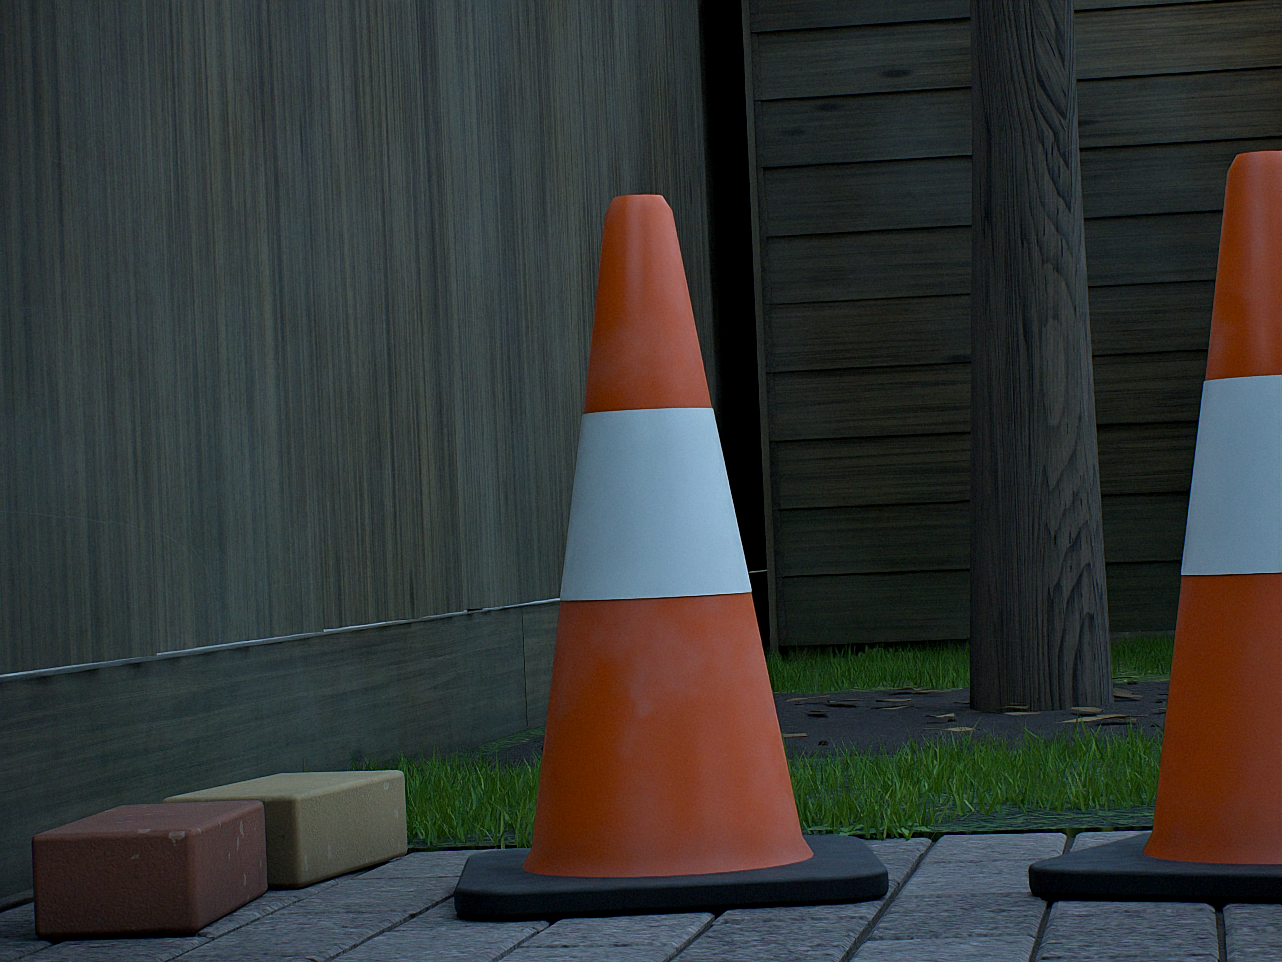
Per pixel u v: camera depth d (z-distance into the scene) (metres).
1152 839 2.038
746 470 6.068
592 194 4.574
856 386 5.652
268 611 2.862
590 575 2.094
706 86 5.778
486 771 2.820
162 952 1.920
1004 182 3.797
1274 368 2.006
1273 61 5.544
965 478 5.618
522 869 2.117
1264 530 1.990
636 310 2.109
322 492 3.061
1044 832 2.413
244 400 2.802
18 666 2.222
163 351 2.589
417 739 3.413
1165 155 5.575
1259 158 2.031
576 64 4.492
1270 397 2.003
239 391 2.792
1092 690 3.790
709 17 5.871
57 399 2.323
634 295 2.110
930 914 1.933
